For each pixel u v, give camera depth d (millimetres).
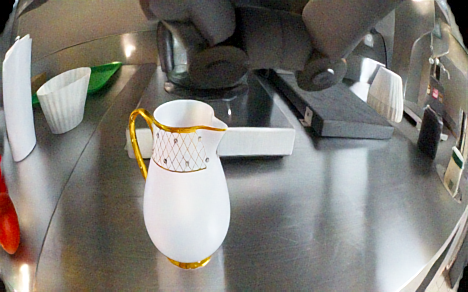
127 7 683
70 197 234
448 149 508
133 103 468
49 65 647
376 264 196
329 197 283
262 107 360
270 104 374
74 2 598
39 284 127
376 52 895
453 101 741
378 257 203
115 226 217
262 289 183
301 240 227
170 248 162
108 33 708
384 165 358
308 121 446
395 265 189
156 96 367
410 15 499
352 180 315
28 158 276
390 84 545
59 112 322
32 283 121
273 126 312
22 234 159
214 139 146
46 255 159
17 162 259
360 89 786
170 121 175
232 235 229
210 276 190
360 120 424
